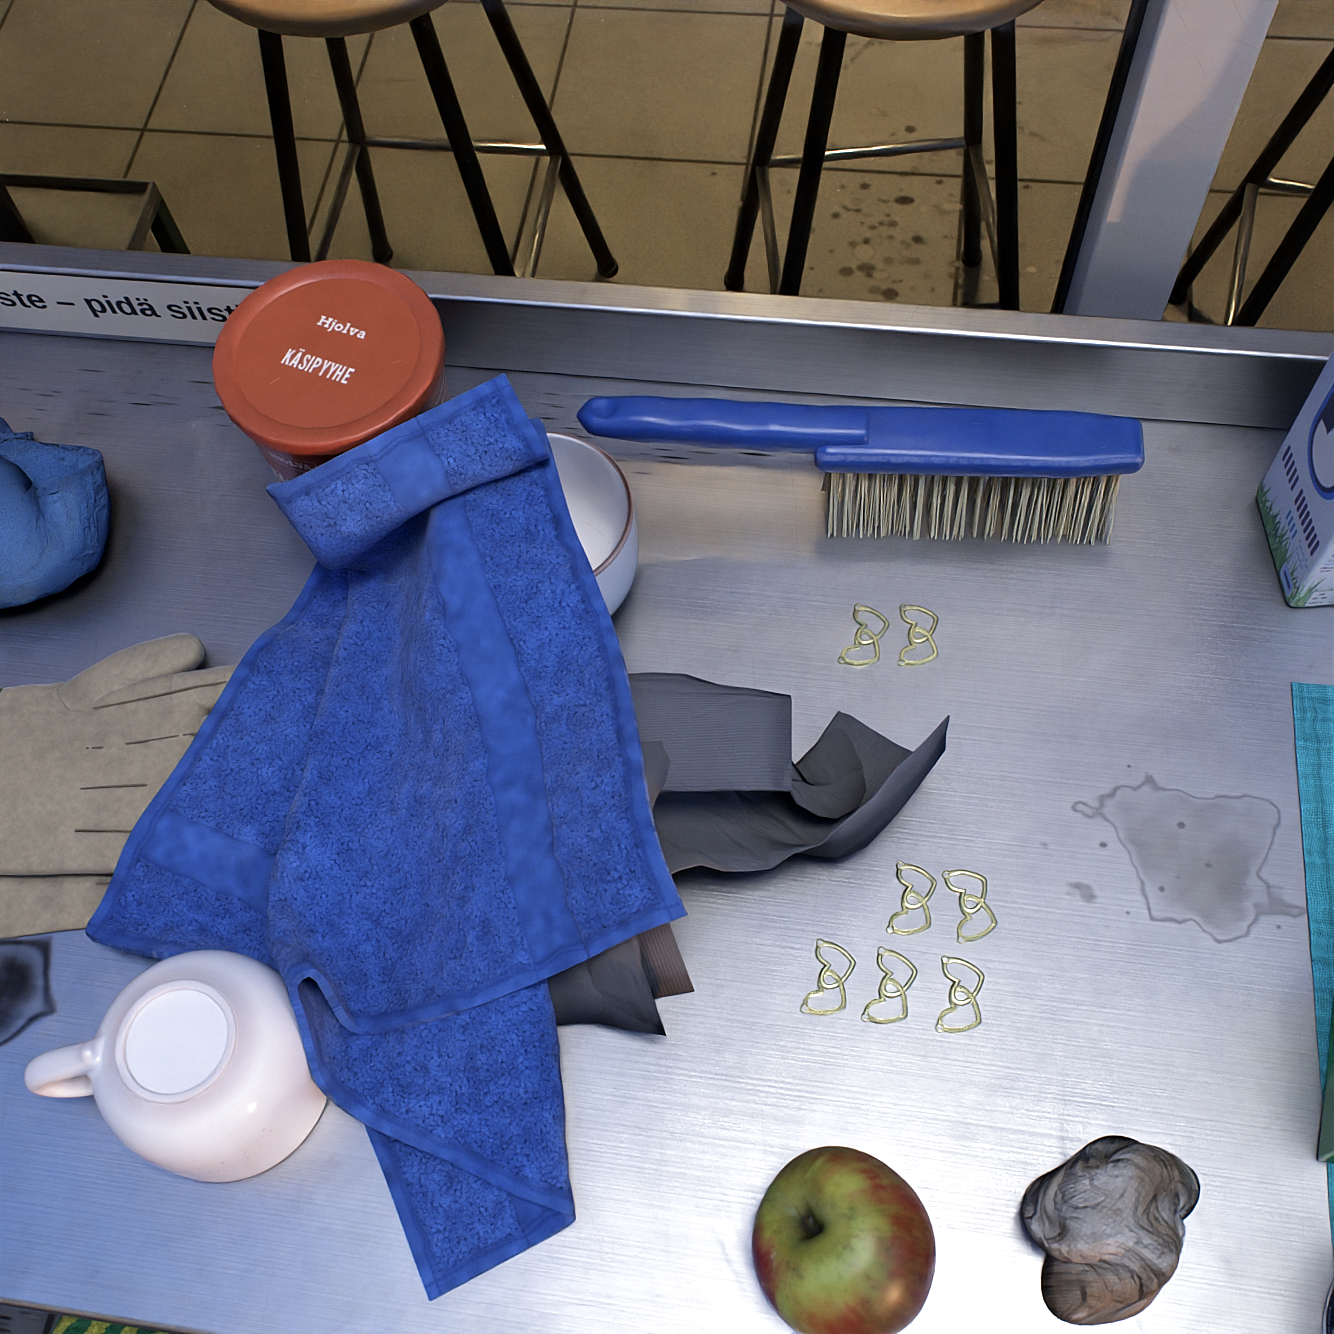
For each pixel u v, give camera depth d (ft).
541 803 2.120
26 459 2.674
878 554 2.527
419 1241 2.071
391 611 2.468
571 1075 2.173
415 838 2.228
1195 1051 2.126
